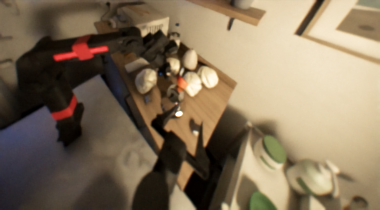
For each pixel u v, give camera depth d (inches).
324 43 15.29
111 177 14.13
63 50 10.60
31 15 33.18
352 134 15.20
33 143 15.69
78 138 16.87
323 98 16.74
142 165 15.39
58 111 13.23
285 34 18.70
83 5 41.62
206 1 20.27
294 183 15.72
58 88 12.23
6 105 32.60
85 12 42.91
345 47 14.26
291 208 14.43
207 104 22.72
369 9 12.55
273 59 20.53
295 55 18.25
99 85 24.65
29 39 34.73
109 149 16.32
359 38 13.37
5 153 14.47
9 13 28.87
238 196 14.91
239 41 24.41
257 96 23.71
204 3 20.18
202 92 24.93
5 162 13.83
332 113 16.30
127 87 23.76
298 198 15.23
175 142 8.55
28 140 15.87
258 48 22.00
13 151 14.74
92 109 20.49
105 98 22.47
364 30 13.03
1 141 15.34
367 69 13.52
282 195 15.34
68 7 38.72
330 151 17.07
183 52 36.49
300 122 19.22
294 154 20.63
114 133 17.98
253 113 24.96
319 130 17.62
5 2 27.51
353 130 15.08
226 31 26.14
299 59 17.98
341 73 15.09
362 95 14.10
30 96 40.16
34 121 17.81
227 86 27.13
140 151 16.58
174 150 8.16
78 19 42.13
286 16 18.21
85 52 11.37
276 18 19.18
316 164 14.37
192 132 18.35
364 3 12.72
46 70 10.94
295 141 20.19
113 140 17.24
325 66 16.06
